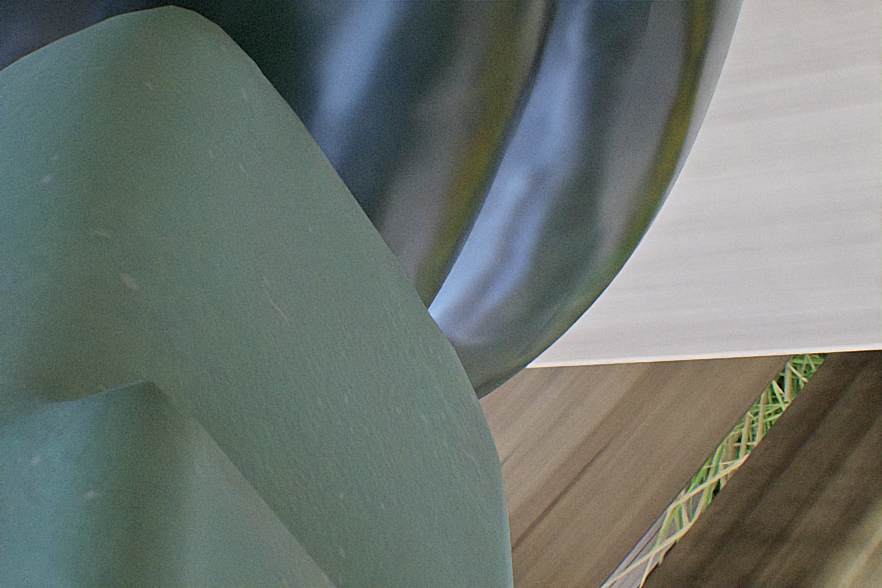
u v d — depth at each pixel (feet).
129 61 0.200
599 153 0.341
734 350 0.658
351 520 0.196
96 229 0.177
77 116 0.190
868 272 0.595
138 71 0.199
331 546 0.190
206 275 0.187
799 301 0.622
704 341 0.665
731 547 1.292
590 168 0.344
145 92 0.196
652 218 0.381
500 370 0.414
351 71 0.278
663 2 0.319
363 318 0.222
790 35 0.559
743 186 0.608
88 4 0.271
